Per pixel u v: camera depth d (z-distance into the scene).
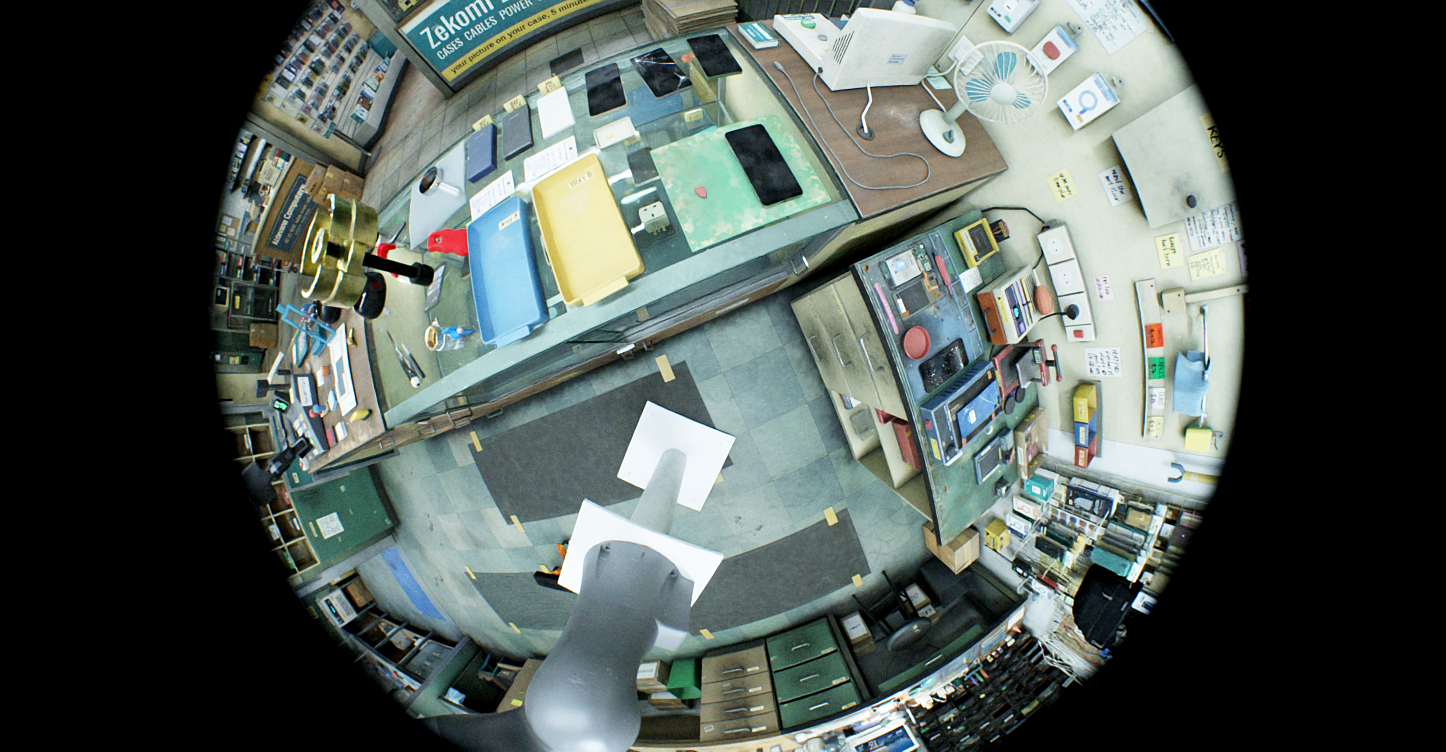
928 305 0.582
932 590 1.007
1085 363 0.403
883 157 0.450
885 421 0.878
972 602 0.885
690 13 1.060
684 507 1.215
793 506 1.234
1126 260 0.245
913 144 0.459
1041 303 0.464
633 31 1.546
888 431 0.890
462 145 0.423
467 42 1.120
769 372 1.308
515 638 0.957
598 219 0.410
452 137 1.398
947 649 0.509
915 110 0.473
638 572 0.412
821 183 0.433
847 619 1.100
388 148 1.378
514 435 1.208
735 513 1.220
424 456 1.136
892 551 1.206
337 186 0.982
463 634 0.869
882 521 1.232
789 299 1.349
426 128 1.407
